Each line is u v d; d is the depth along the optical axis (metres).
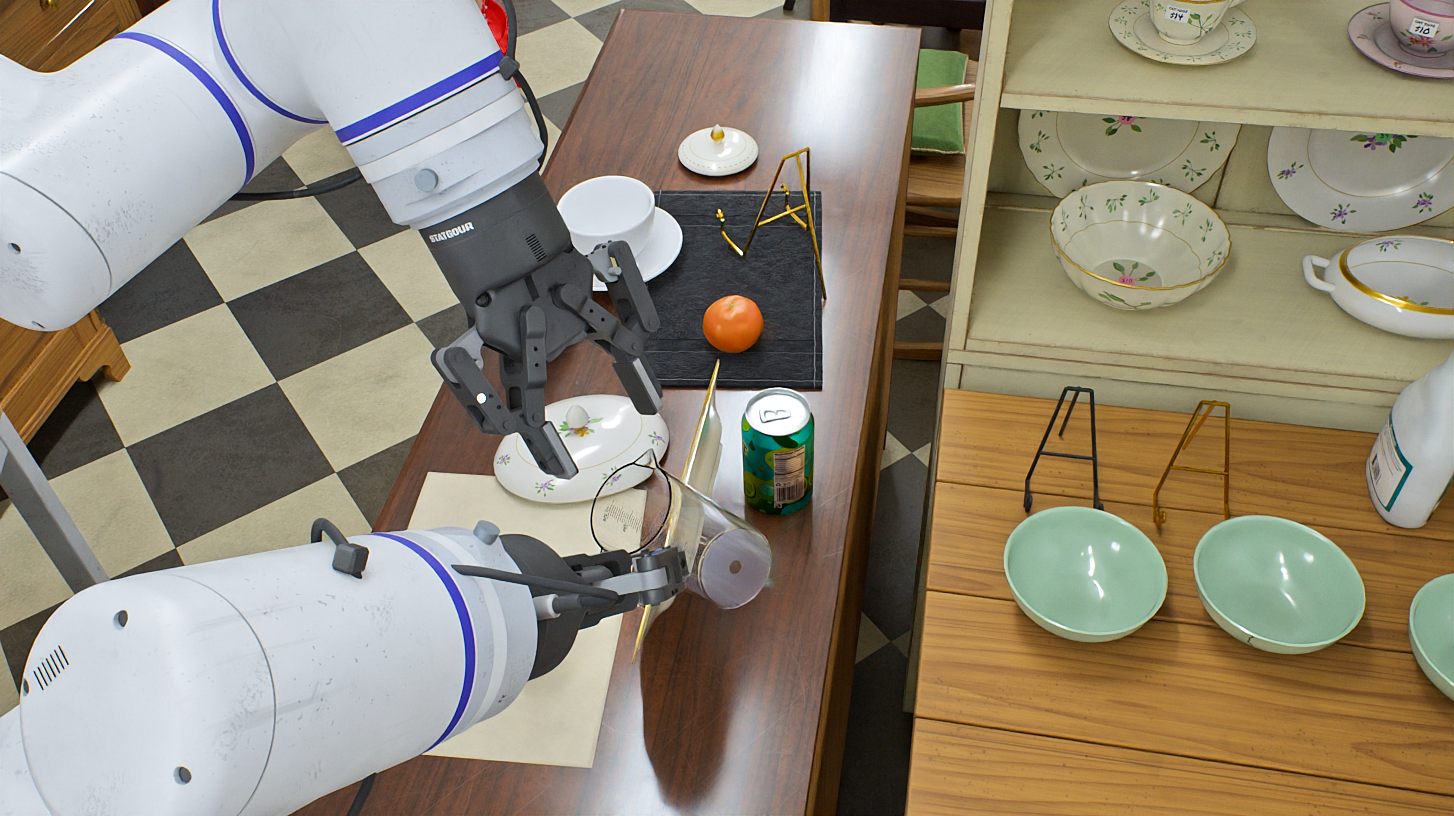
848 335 1.385
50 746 0.453
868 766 1.991
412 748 0.531
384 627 0.502
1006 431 1.416
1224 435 1.403
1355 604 1.183
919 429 2.483
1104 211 1.543
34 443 2.526
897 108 1.688
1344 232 1.567
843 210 1.539
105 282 0.651
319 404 2.578
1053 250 1.472
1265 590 1.251
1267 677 1.192
